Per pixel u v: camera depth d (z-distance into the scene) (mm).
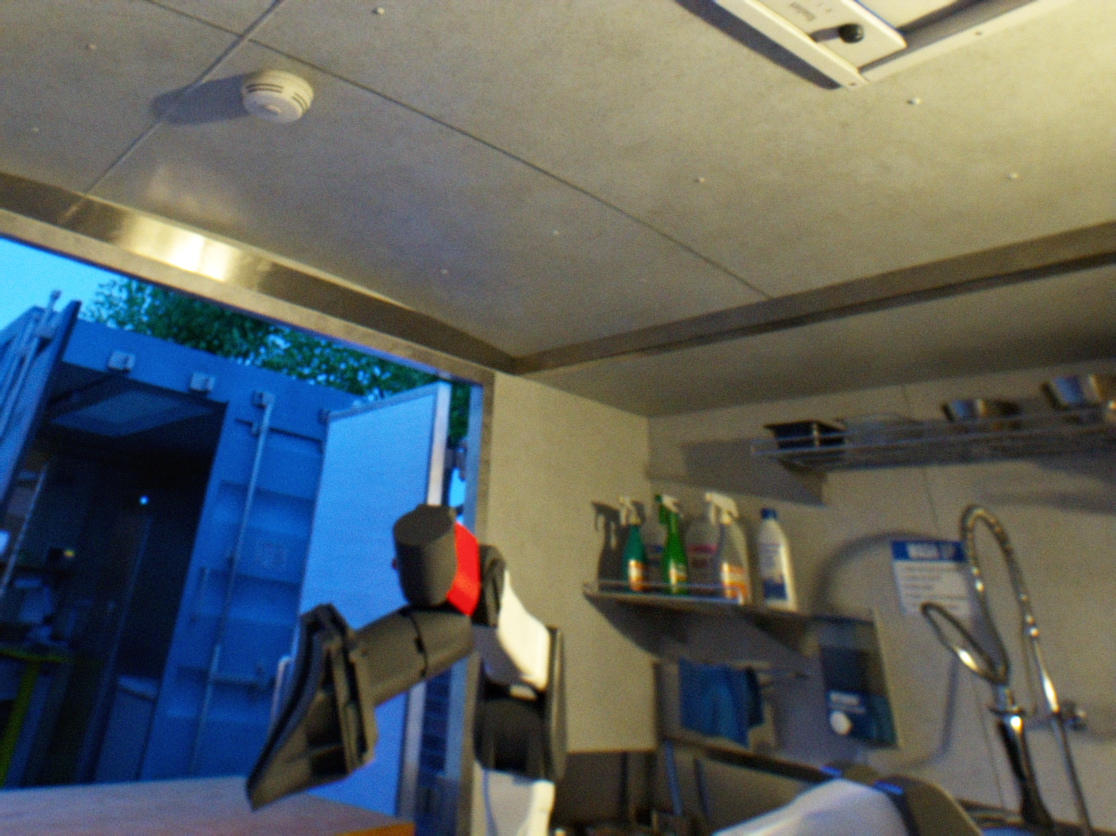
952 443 1936
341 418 2951
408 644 697
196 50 1376
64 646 6293
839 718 1767
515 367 2446
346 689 661
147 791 1682
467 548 758
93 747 5456
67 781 5355
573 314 2147
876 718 1764
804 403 2264
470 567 745
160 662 5878
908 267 1641
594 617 2223
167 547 6227
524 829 812
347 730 658
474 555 761
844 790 465
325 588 2583
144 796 1636
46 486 7375
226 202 1917
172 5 1269
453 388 8549
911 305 1665
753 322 1868
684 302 1963
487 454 2255
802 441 2040
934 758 1716
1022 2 1064
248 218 1984
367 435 2739
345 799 2090
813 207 1551
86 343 4588
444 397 2467
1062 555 1691
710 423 2470
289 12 1267
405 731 1994
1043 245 1465
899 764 1758
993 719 1668
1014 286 1536
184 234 2039
